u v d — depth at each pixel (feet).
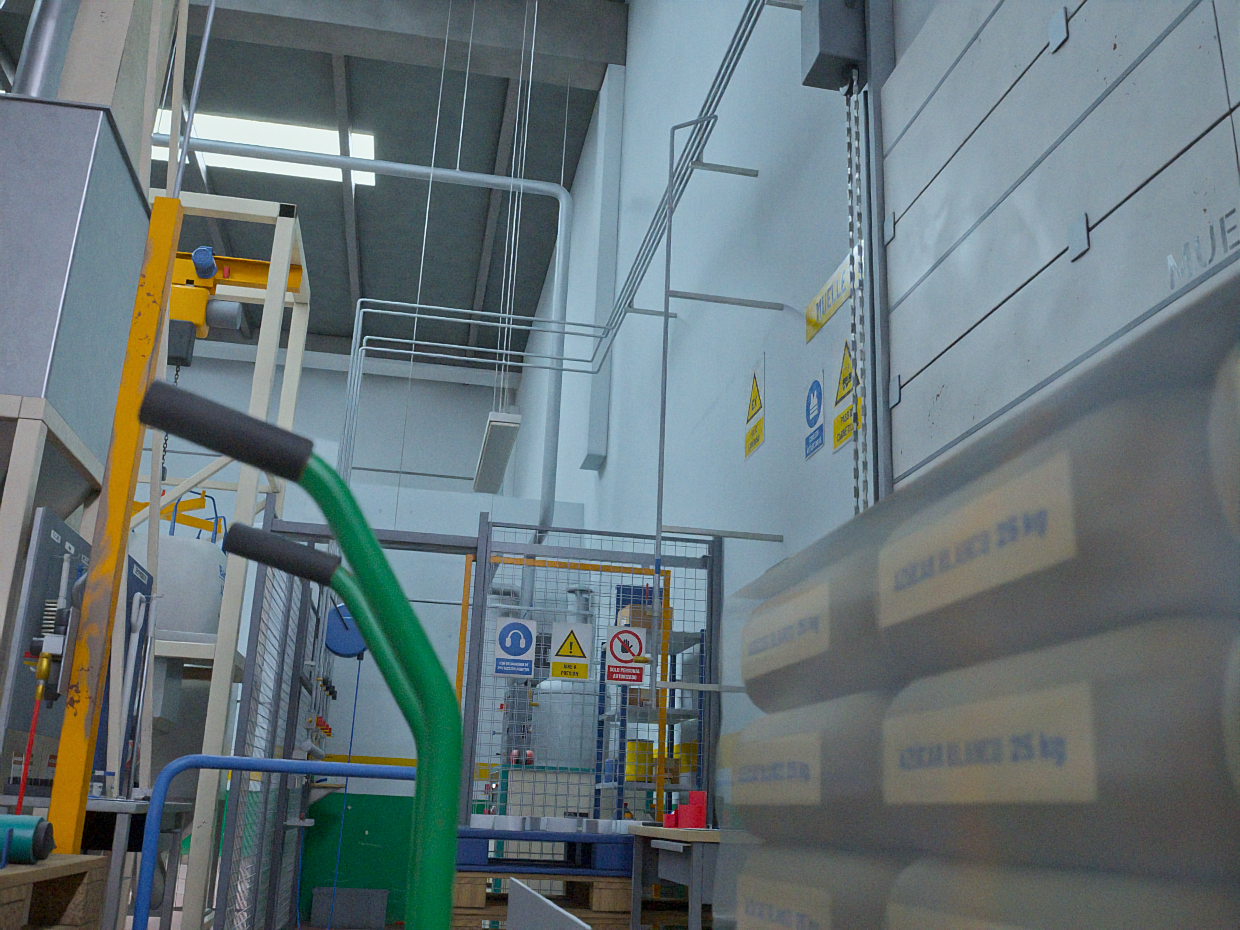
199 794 19.286
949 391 10.057
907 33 12.315
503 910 13.250
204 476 20.855
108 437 13.587
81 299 12.036
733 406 18.159
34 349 11.315
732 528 17.541
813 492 14.023
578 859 14.727
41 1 13.570
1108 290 7.740
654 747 21.500
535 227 50.087
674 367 22.965
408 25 33.118
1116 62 7.856
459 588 32.723
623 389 28.940
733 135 19.827
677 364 22.704
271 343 21.698
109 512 8.229
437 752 2.510
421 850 2.461
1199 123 6.893
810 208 15.170
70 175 11.882
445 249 52.382
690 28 24.614
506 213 48.997
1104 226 7.852
